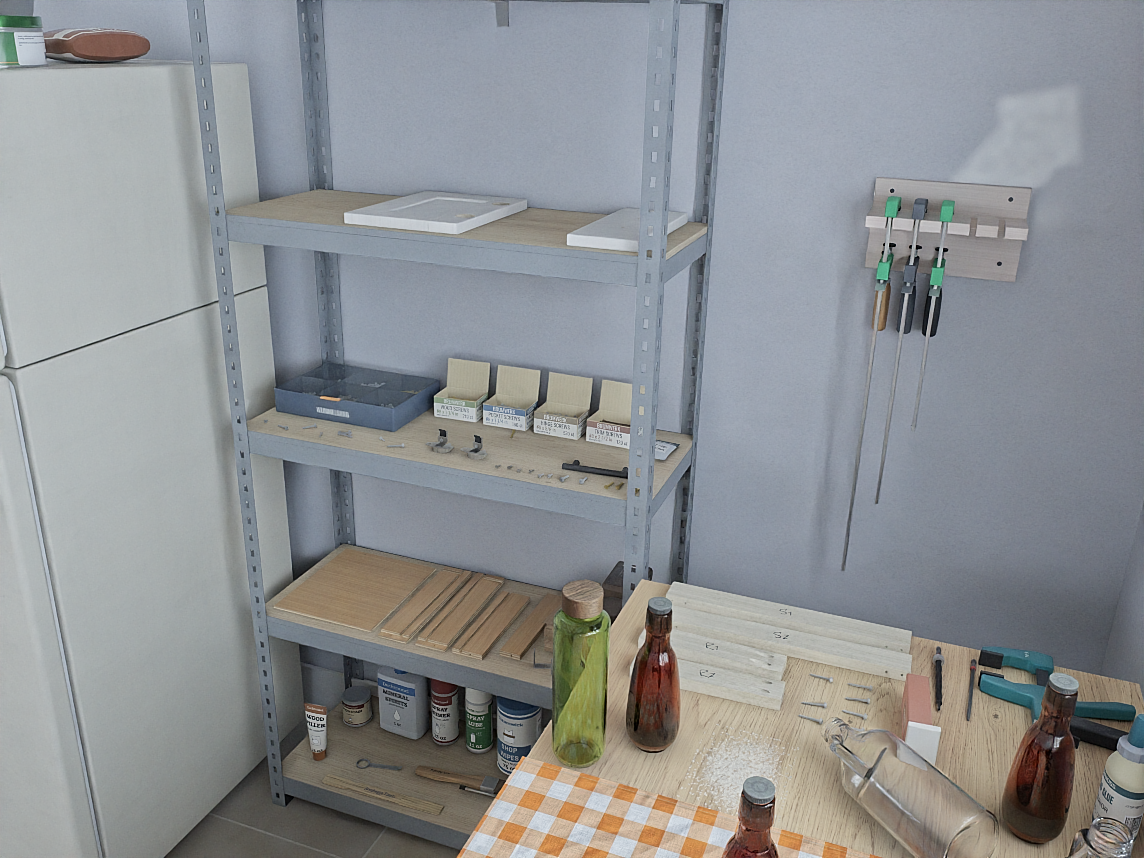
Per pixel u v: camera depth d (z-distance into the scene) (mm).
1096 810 1180
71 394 1761
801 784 1257
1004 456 1873
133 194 1824
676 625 1565
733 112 1843
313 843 2282
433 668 2072
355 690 2546
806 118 1801
